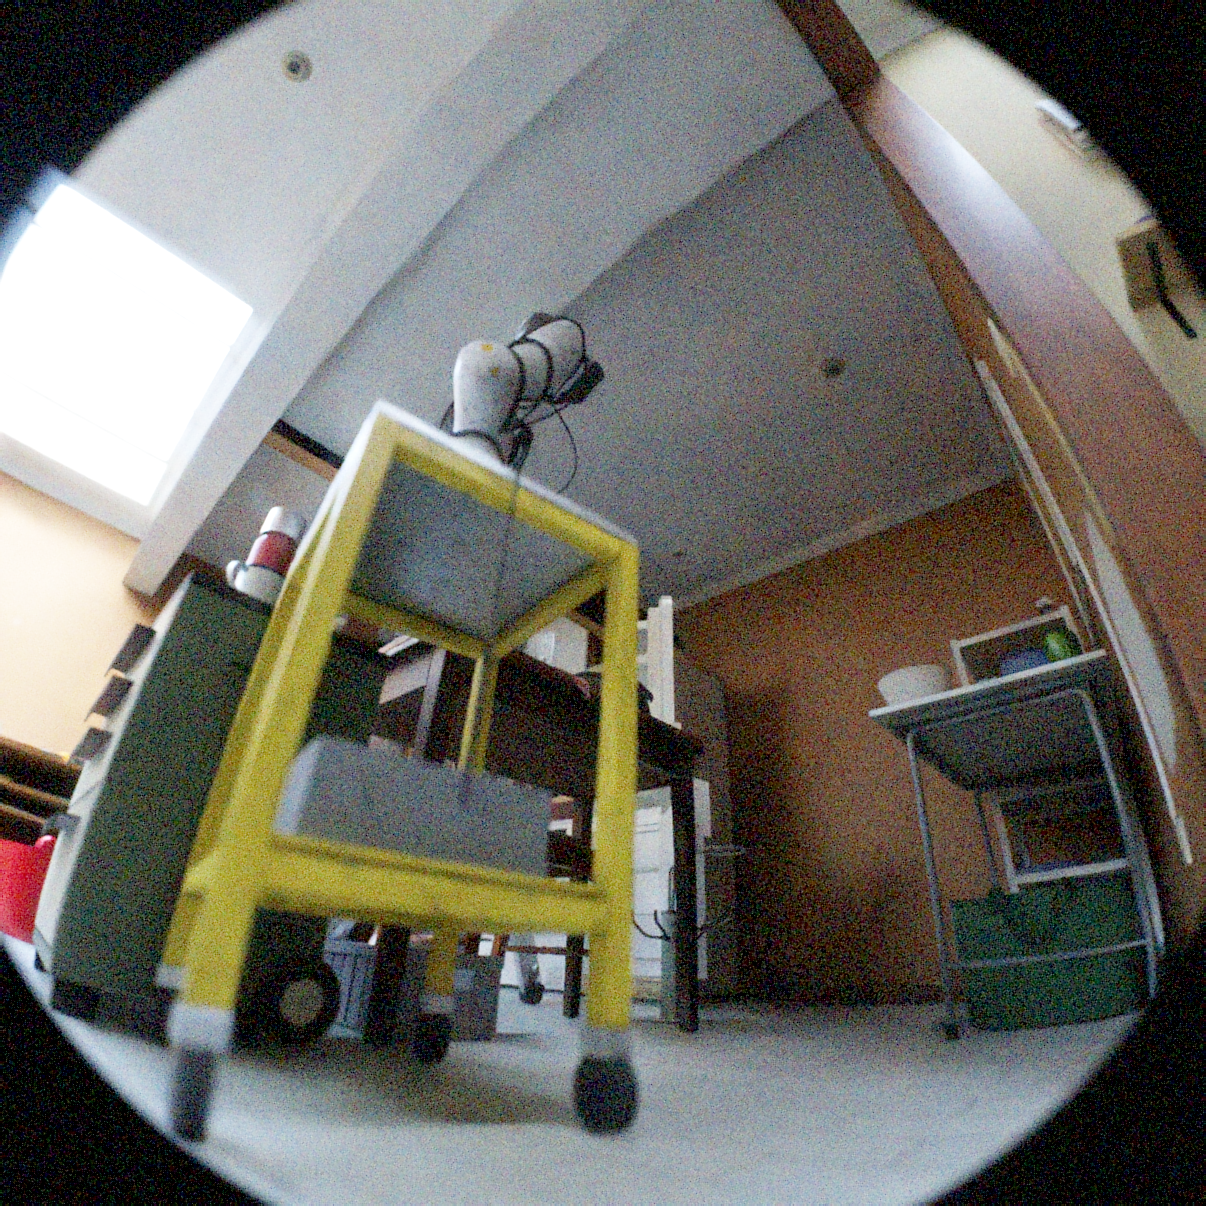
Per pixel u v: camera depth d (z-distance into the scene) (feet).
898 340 7.813
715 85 4.669
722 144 5.096
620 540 2.653
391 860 1.568
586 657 12.206
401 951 2.962
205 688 2.644
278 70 5.262
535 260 6.181
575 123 5.010
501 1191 1.071
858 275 7.085
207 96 5.387
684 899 4.857
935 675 4.710
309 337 6.723
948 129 3.802
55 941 1.861
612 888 1.894
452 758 5.199
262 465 10.505
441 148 4.972
